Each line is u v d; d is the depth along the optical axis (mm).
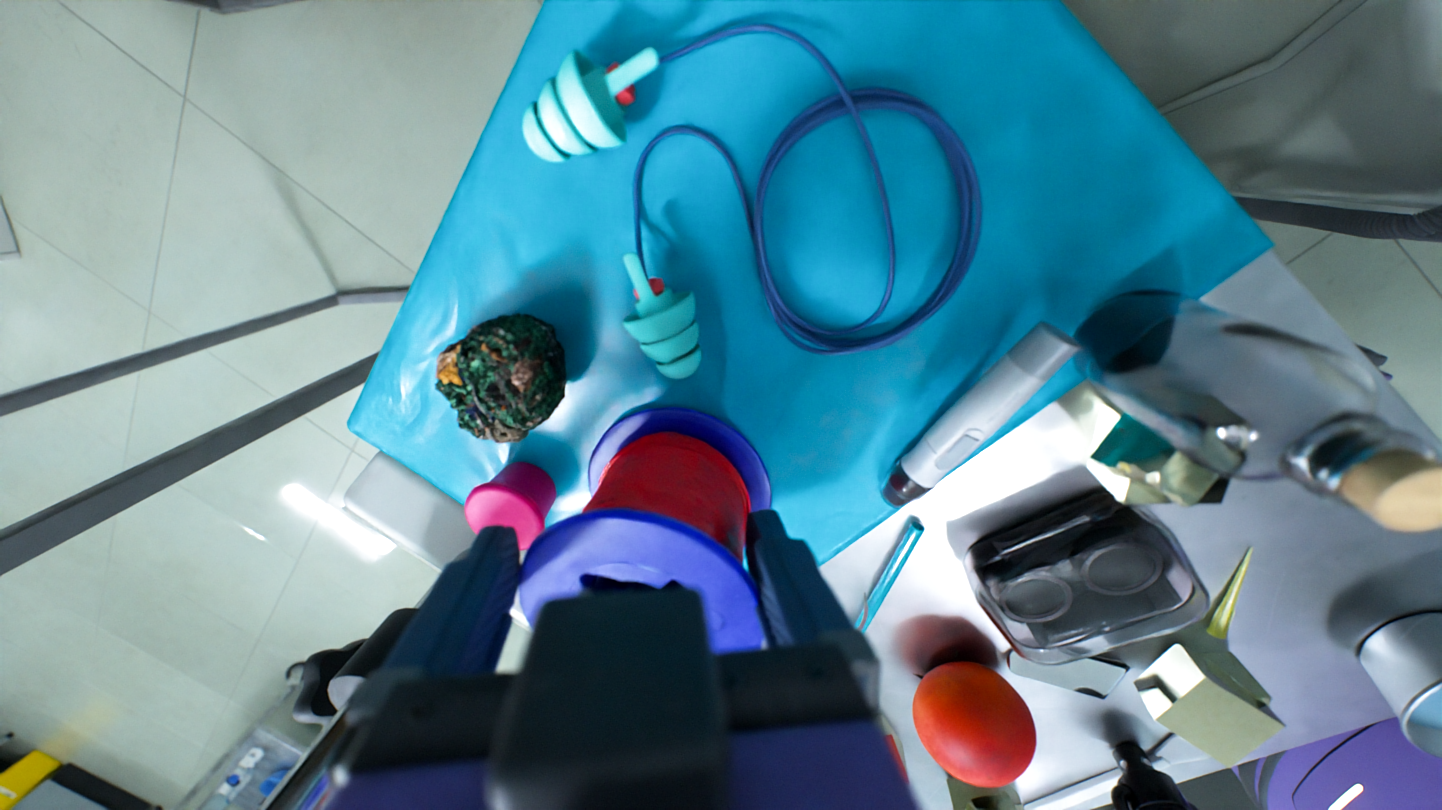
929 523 240
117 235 1204
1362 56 316
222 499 1580
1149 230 172
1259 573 223
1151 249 175
